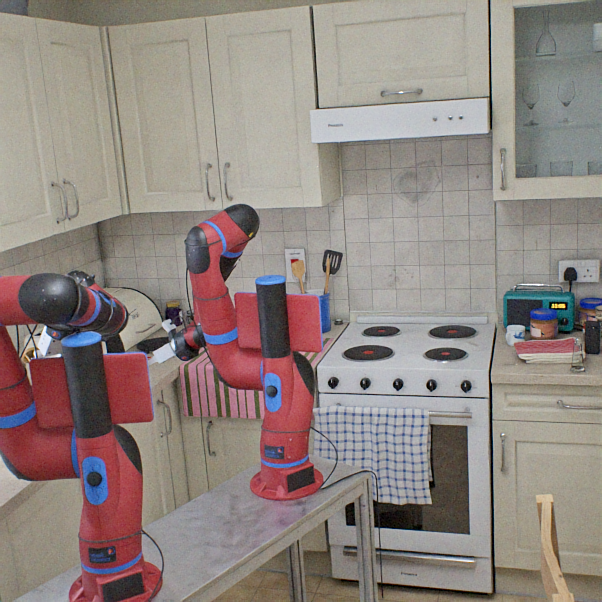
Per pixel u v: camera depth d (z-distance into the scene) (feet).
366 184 10.657
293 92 9.605
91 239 11.693
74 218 9.373
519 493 9.209
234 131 9.898
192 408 9.872
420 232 10.626
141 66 10.004
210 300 7.256
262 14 9.446
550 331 9.608
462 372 8.942
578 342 8.557
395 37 9.118
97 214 9.872
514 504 9.235
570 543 9.175
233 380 7.586
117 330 6.508
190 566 6.275
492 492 9.664
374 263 10.898
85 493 5.731
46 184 8.838
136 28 9.895
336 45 9.321
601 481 8.898
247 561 6.397
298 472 7.292
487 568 9.474
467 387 8.895
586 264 10.058
